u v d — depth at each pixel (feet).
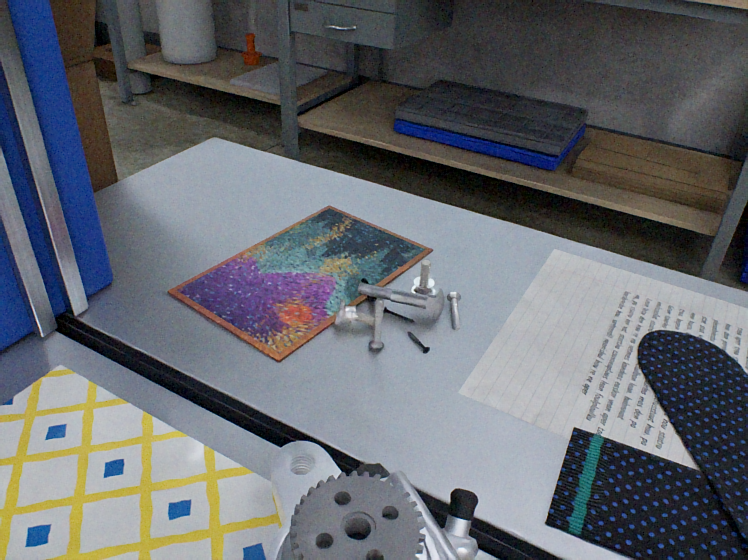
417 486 1.121
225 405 1.316
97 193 1.991
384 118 7.871
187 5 8.990
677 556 1.013
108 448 1.158
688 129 7.592
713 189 6.180
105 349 1.471
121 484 1.094
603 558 1.015
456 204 7.291
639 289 1.660
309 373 1.349
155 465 1.131
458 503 0.811
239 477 1.117
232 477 1.116
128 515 1.044
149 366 1.403
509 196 7.516
